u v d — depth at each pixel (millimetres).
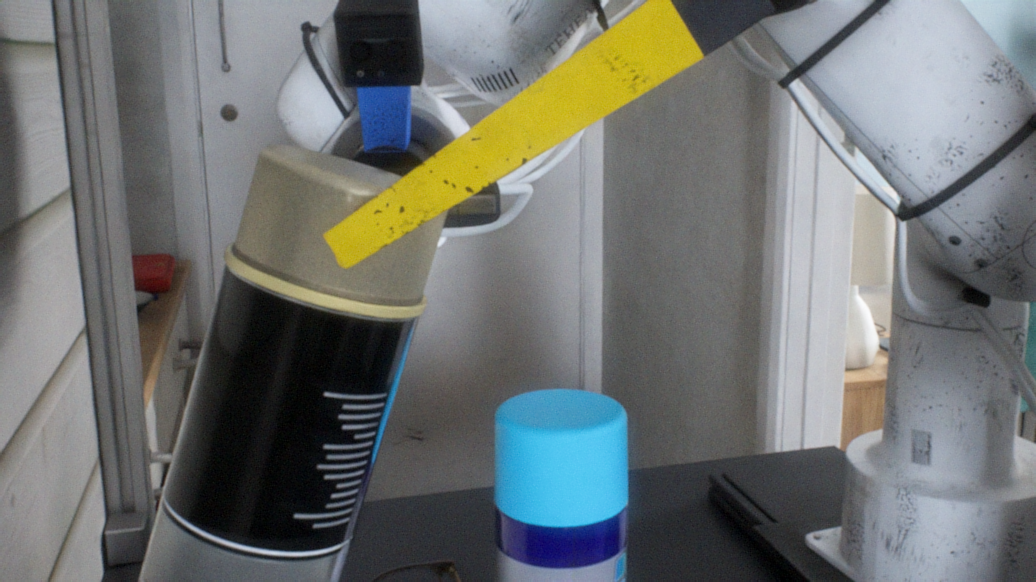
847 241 1573
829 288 1567
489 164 286
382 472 2427
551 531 458
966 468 610
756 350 1685
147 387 1074
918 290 609
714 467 896
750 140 1660
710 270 1844
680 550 747
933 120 475
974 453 608
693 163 1888
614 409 477
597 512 461
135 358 732
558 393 500
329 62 581
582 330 2492
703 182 1850
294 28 2167
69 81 682
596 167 2399
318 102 588
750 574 712
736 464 903
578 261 2452
